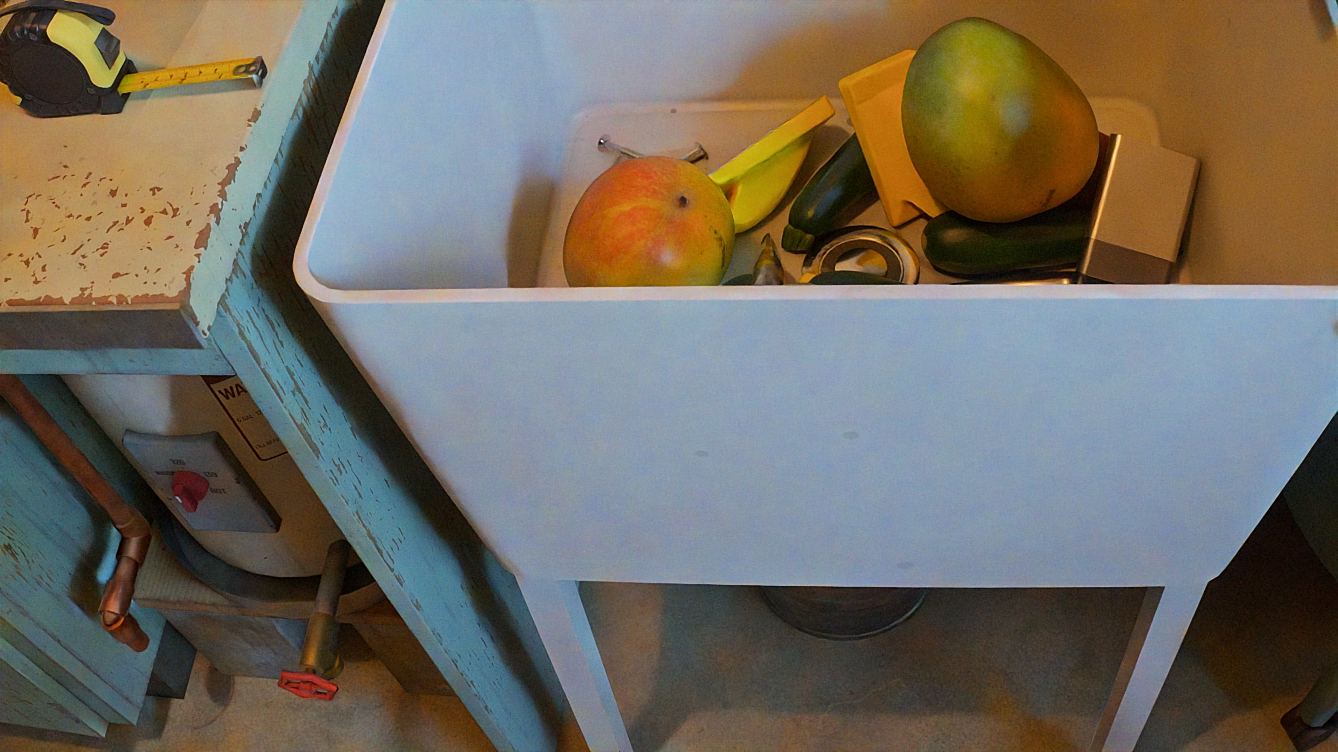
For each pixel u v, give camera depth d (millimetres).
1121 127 1043
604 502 774
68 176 670
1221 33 857
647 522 793
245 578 1265
